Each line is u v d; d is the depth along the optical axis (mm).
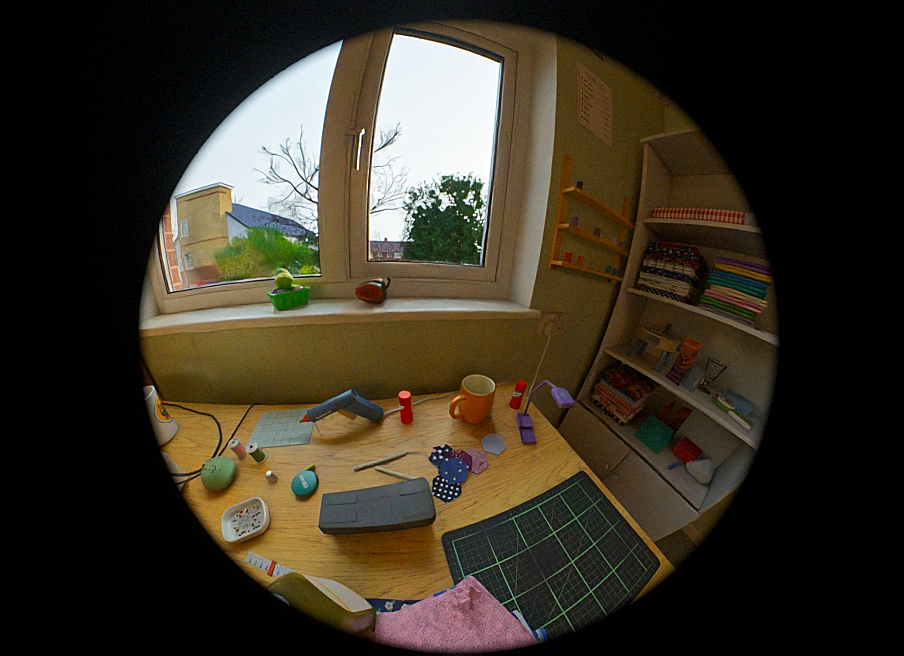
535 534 191
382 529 161
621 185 518
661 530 362
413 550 168
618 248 567
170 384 276
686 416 551
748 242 234
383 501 184
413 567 148
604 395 830
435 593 118
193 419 218
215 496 129
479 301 646
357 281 548
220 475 147
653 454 548
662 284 535
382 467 280
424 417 406
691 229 400
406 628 68
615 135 413
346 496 178
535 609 98
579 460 310
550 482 272
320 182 387
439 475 280
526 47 283
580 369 914
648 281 586
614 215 506
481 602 101
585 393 926
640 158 482
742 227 211
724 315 332
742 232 221
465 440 358
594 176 474
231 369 368
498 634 65
